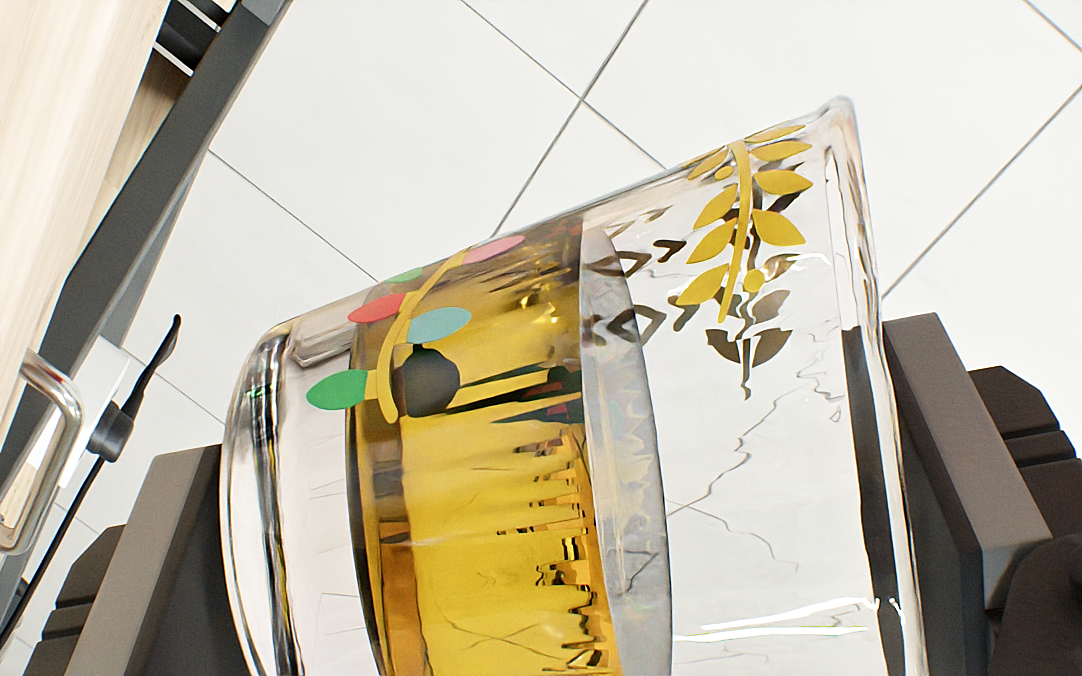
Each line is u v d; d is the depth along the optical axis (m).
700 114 1.426
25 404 1.013
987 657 0.110
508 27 1.437
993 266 1.423
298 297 1.732
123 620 0.120
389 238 1.638
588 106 1.463
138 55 0.602
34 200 0.405
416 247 1.633
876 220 1.433
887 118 1.368
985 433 0.120
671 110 1.434
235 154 1.637
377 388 0.132
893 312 1.488
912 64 1.330
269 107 1.584
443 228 1.606
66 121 0.385
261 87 1.572
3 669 2.420
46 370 0.675
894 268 1.458
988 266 1.425
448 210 1.590
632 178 1.493
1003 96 1.321
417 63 1.494
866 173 1.407
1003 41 1.292
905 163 1.389
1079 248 1.383
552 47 1.435
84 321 1.064
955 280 1.445
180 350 1.848
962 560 0.107
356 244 1.658
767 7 1.342
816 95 1.377
